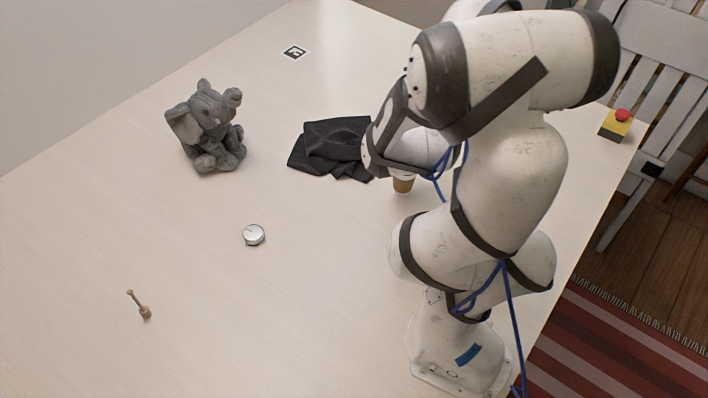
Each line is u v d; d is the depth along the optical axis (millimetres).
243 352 982
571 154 1363
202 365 963
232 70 1558
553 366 1756
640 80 1679
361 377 958
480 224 561
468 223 574
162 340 993
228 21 1630
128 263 1104
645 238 2133
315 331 1015
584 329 1849
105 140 1345
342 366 970
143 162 1298
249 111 1437
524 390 732
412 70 490
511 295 730
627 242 2116
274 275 1095
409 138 855
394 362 978
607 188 1287
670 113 1670
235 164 1275
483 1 559
